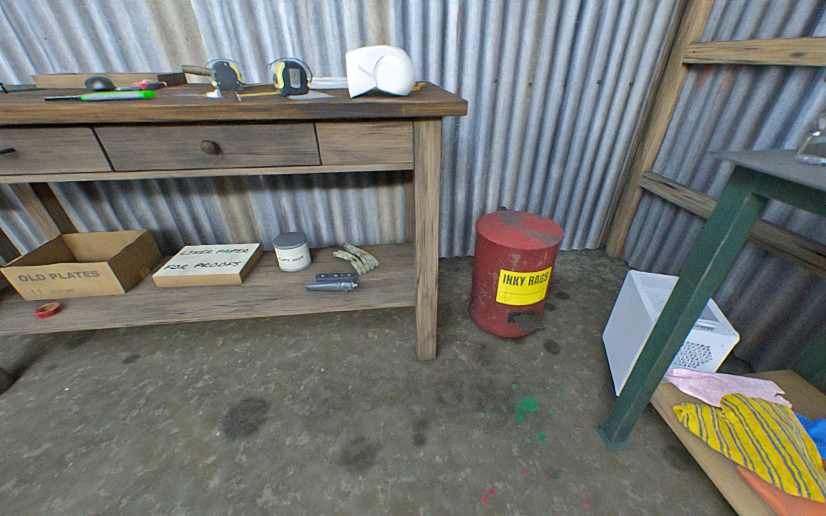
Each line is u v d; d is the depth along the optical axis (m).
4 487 0.829
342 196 1.521
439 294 1.499
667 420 0.774
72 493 0.817
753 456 0.675
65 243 1.264
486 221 1.201
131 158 0.723
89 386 1.082
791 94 0.989
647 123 1.467
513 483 0.836
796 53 0.927
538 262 1.088
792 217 1.005
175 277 1.166
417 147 0.775
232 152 0.739
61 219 1.282
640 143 1.584
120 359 1.178
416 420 0.981
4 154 0.671
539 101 1.400
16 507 0.792
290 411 1.006
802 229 0.986
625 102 1.438
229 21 1.138
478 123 1.429
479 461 0.881
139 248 1.225
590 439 0.932
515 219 1.198
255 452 0.902
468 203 1.611
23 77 1.158
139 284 1.201
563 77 1.358
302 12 1.162
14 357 1.187
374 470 0.862
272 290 1.169
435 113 0.703
